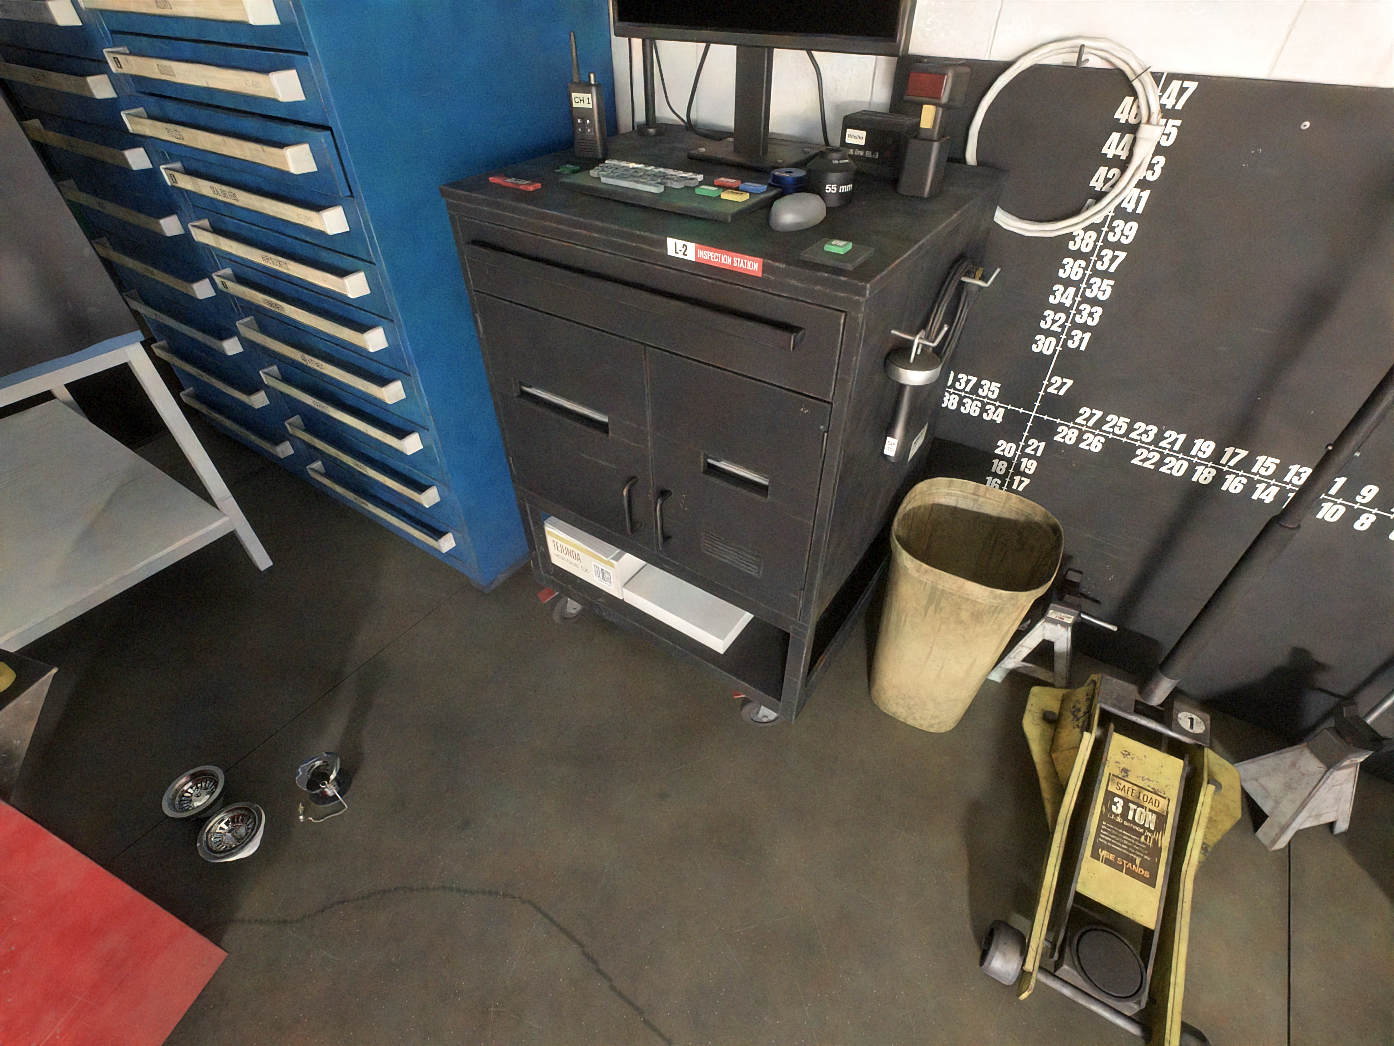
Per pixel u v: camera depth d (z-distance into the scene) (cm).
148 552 165.7
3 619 149.3
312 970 117.7
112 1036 96.5
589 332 106.3
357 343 138.8
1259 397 118.0
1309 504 102.3
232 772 145.9
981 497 138.6
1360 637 130.4
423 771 146.0
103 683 163.6
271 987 115.8
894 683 147.1
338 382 163.7
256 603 183.4
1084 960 107.8
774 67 134.4
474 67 125.0
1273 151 100.0
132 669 166.8
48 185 124.6
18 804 140.6
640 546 132.5
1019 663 159.1
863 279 76.5
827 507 98.5
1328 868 130.2
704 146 121.9
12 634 146.8
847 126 108.2
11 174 120.2
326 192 118.4
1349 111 93.6
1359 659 132.7
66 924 87.1
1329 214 100.4
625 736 152.3
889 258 81.6
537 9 131.4
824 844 133.9
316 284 134.6
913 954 119.3
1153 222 112.8
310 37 101.8
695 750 149.6
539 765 147.0
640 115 157.0
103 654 170.4
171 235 163.5
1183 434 128.1
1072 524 151.3
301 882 128.7
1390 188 95.4
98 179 180.0
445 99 122.6
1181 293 116.1
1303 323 109.1
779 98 137.2
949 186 105.7
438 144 124.7
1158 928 111.6
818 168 95.2
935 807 139.6
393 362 142.9
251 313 170.2
